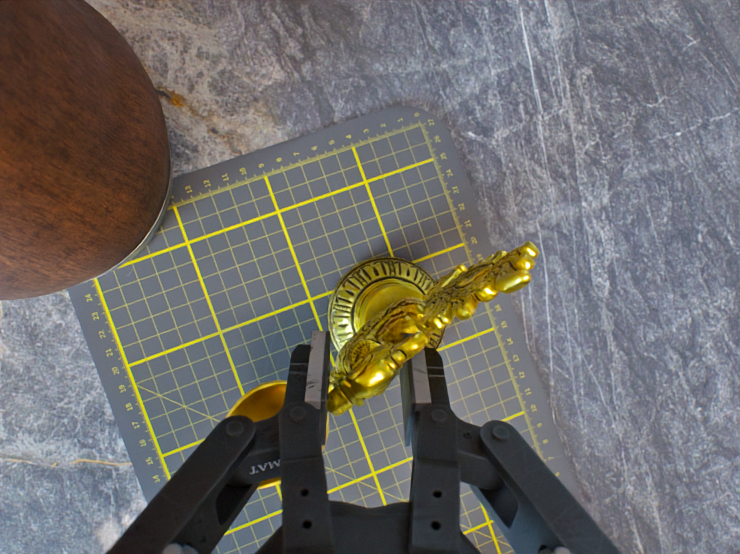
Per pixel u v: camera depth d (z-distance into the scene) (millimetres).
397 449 298
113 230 208
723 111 329
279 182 294
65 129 163
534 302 312
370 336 217
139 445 282
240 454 155
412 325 219
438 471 148
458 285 209
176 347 285
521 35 315
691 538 320
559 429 312
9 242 170
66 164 169
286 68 299
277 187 294
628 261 319
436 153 305
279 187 294
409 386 182
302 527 132
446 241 304
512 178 312
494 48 313
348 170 299
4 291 197
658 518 318
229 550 286
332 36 302
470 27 312
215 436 159
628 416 317
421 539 132
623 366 317
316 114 300
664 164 324
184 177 288
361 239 298
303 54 300
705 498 321
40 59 147
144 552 130
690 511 320
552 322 313
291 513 135
